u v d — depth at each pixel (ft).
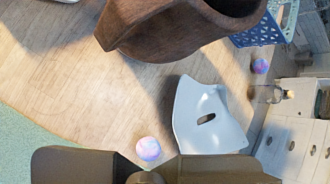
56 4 0.720
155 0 0.329
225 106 1.088
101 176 0.174
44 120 0.711
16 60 0.652
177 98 0.928
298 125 4.876
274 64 6.591
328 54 6.573
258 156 5.448
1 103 0.611
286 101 5.657
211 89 1.097
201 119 1.090
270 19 0.850
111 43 0.456
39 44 0.696
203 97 1.074
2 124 0.612
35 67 0.692
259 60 1.241
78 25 0.771
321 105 4.720
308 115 4.723
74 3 0.758
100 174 0.174
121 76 0.869
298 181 3.974
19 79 0.661
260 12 0.450
